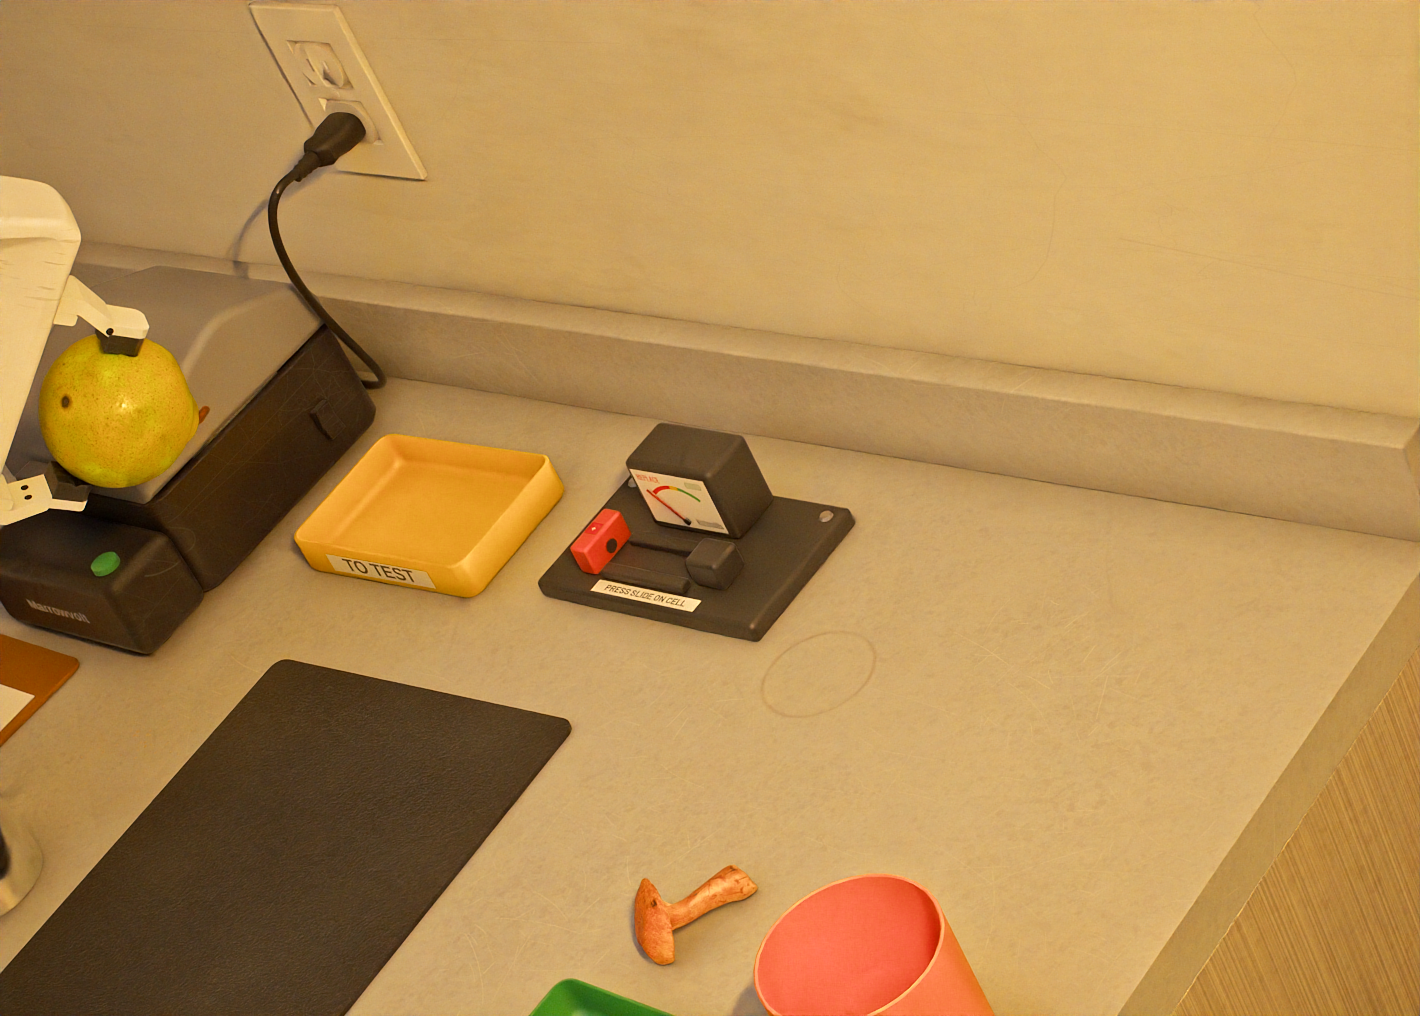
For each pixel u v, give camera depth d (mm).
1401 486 1465
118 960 1611
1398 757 1481
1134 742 1458
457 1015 1491
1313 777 1428
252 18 1796
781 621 1620
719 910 1478
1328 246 1418
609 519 1689
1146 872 1394
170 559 1795
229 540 1824
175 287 1858
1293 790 1417
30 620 1859
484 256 1827
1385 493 1475
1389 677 1465
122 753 1750
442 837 1588
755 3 1531
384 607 1760
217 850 1648
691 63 1592
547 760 1605
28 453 1830
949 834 1458
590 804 1569
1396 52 1315
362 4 1724
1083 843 1422
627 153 1677
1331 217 1404
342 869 1598
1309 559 1506
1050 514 1603
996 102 1480
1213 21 1363
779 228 1645
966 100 1491
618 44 1616
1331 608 1475
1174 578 1532
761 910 1467
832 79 1537
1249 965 1410
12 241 1386
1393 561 1483
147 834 1681
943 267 1588
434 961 1526
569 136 1697
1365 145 1361
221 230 1982
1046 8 1417
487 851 1572
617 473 1772
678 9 1569
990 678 1528
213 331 1796
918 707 1532
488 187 1776
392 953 1539
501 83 1699
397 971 1530
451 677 1689
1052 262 1536
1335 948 1463
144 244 2053
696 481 1643
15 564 1826
